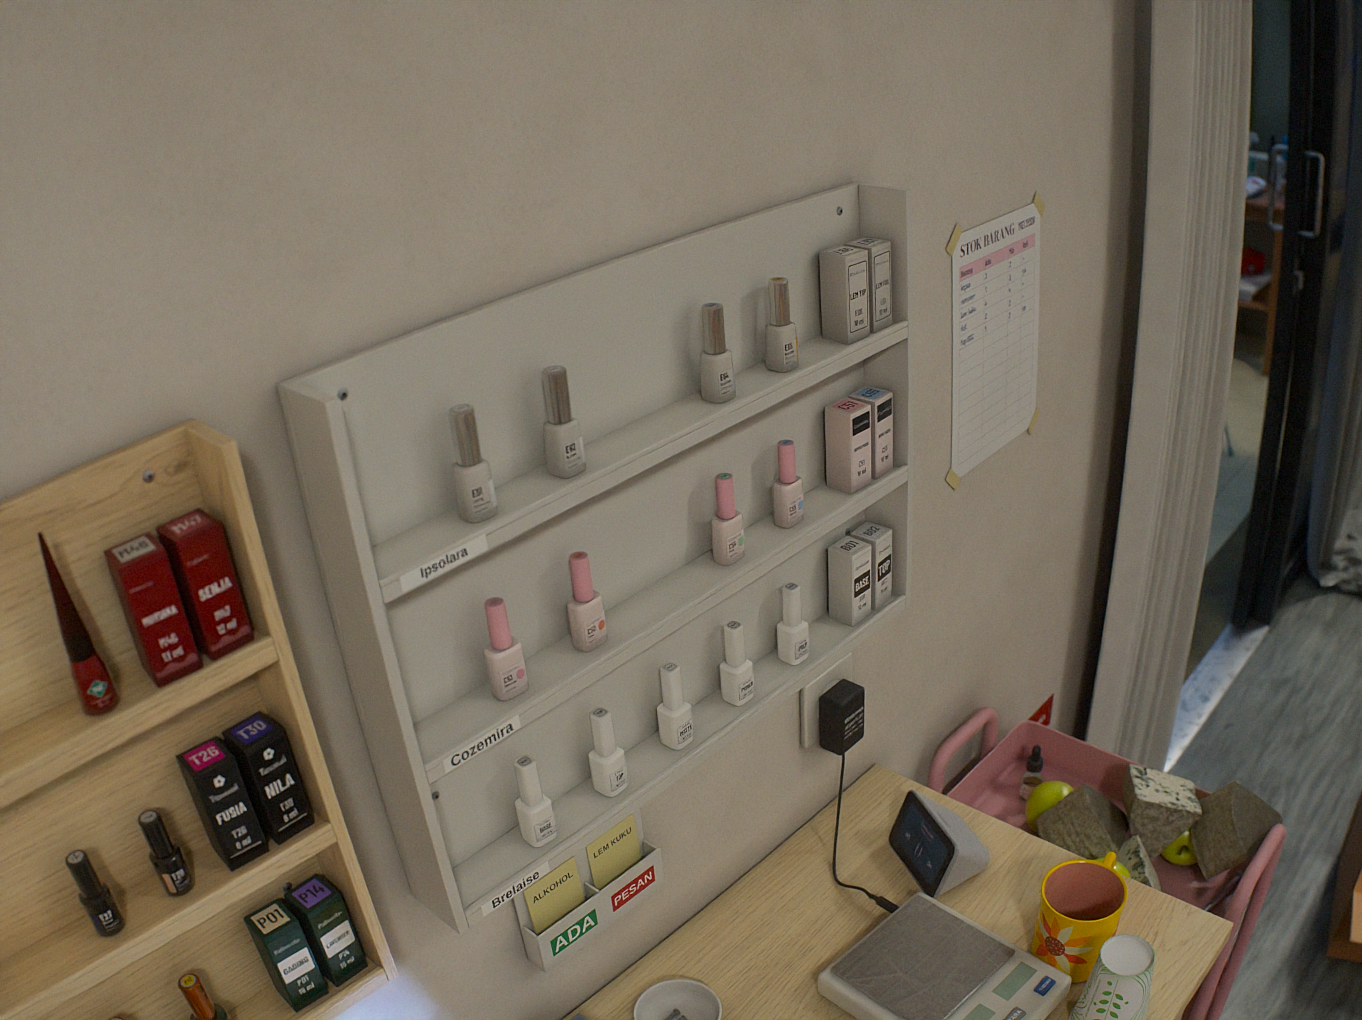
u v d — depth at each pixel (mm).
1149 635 1927
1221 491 3702
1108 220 1511
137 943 651
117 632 652
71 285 585
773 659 1148
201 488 669
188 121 607
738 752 1191
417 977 937
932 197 1174
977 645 1543
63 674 630
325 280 708
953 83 1149
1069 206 1411
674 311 929
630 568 976
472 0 720
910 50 1080
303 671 777
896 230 1049
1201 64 1417
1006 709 1687
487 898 879
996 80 1209
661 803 1119
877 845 1287
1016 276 1348
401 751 787
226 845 703
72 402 605
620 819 973
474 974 990
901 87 1085
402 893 900
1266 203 4256
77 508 614
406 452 779
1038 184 1336
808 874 1258
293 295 694
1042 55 1271
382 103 698
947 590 1430
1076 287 1483
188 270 637
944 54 1124
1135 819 1379
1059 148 1355
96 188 579
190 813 721
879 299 1061
